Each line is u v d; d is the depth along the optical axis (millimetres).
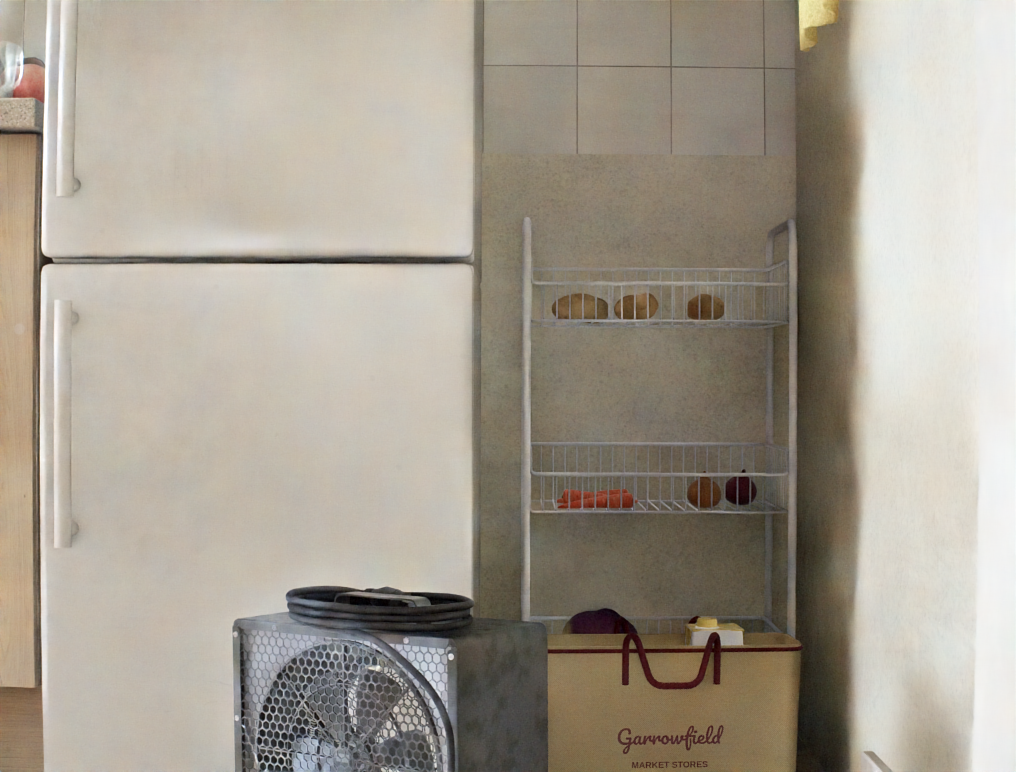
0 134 2377
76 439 2315
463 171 2320
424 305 2318
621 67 2958
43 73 2538
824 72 2673
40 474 2319
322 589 1996
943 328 1923
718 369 2954
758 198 2957
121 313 2317
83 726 2311
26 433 2373
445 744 1814
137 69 2320
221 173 2319
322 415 2316
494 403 2952
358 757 1894
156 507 2315
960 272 1847
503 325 2953
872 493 2310
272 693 1970
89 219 2318
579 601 2949
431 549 2315
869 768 2218
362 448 2316
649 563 2950
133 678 2312
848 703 2454
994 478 1115
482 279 2954
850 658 2446
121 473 2315
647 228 2956
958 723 1831
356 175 2320
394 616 1853
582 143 2957
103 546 2314
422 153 2320
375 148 2320
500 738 1863
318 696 1945
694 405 2953
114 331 2317
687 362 2954
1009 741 1072
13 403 2373
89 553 2314
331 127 2320
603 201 2956
